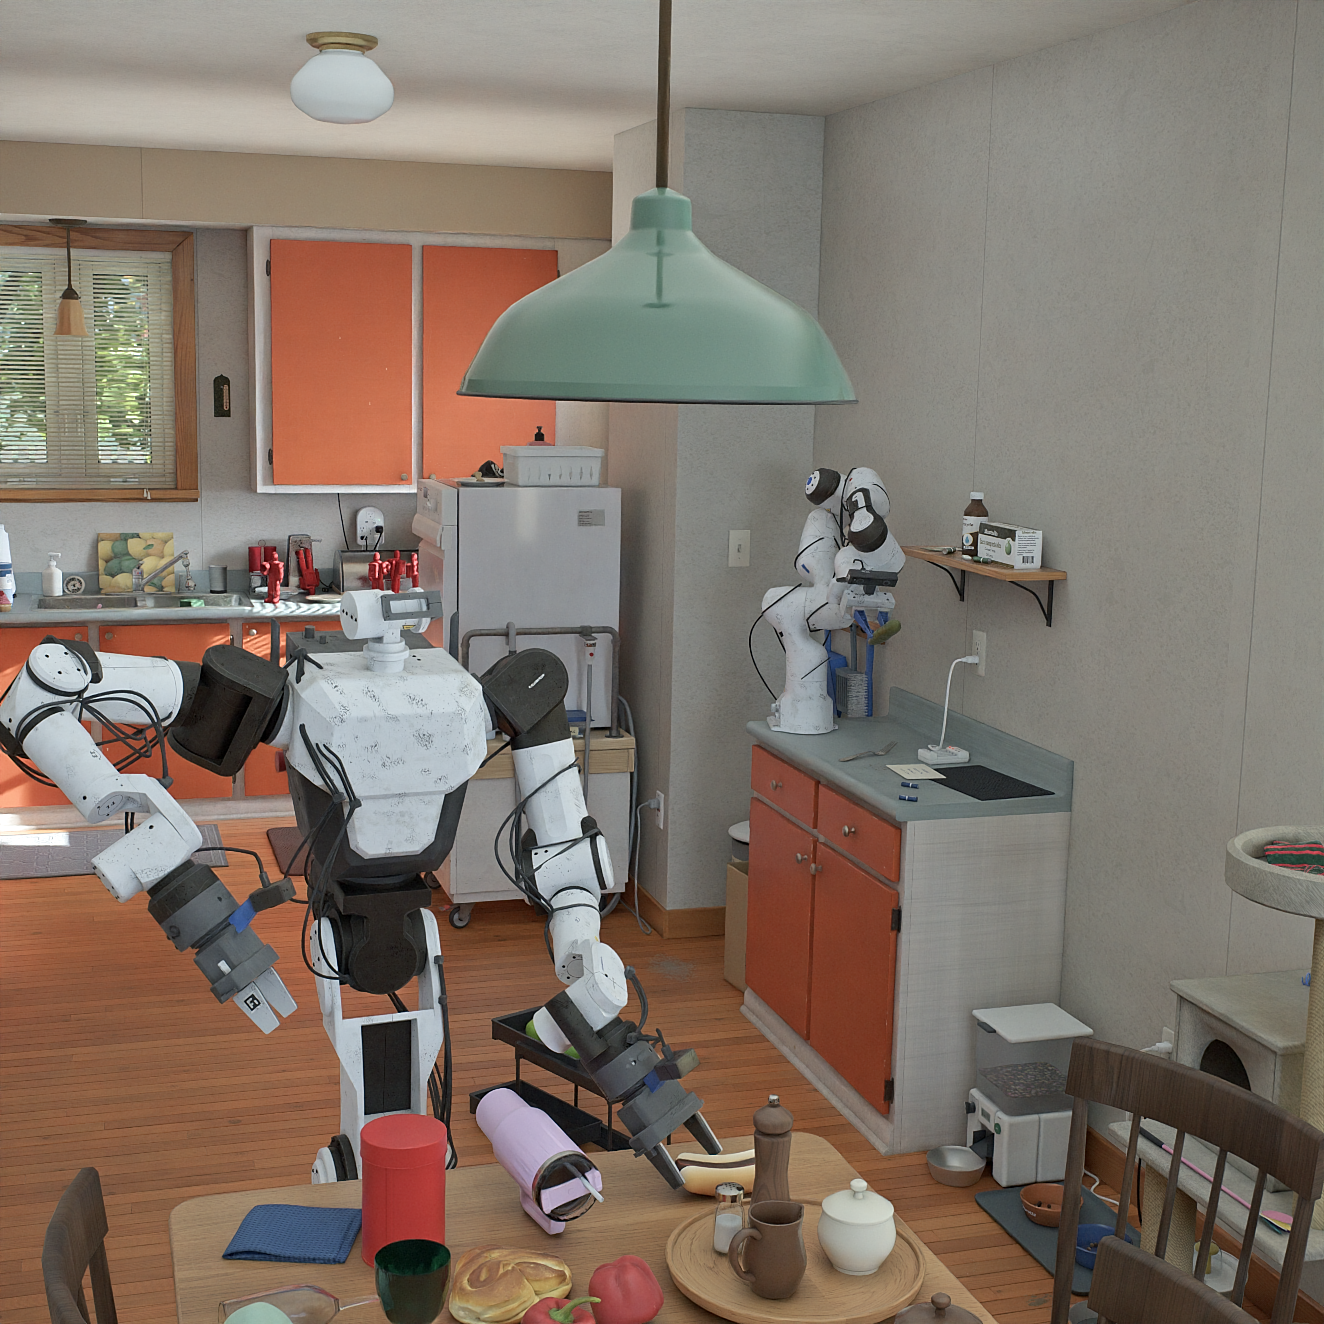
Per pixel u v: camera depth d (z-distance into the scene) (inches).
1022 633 177.83
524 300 66.72
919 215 197.06
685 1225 88.87
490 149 265.09
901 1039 168.34
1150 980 157.85
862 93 201.89
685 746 228.62
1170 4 148.86
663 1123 94.37
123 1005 204.29
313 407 288.59
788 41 169.97
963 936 168.54
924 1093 169.96
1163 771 155.06
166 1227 152.99
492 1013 204.26
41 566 292.83
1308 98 134.44
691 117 216.25
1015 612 179.06
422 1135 86.84
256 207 278.19
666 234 67.13
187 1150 167.75
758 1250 81.96
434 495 231.47
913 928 166.87
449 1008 205.52
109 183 271.53
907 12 154.66
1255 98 140.47
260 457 288.15
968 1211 158.99
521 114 225.71
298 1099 179.70
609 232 294.76
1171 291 151.98
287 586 299.21
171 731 99.57
